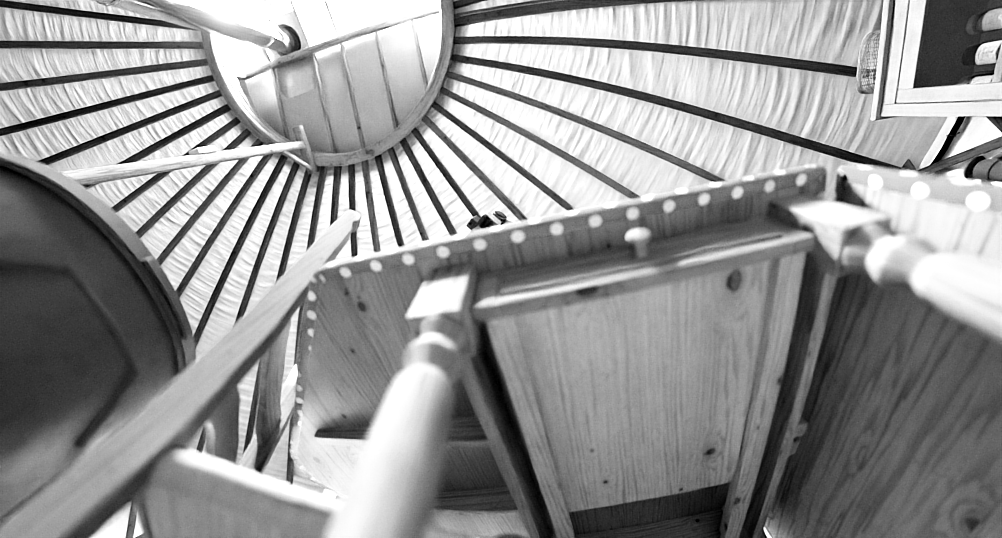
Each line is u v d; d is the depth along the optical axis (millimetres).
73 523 173
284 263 2305
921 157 1224
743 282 400
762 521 614
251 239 2306
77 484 189
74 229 387
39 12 1591
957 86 779
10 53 1584
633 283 380
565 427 498
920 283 249
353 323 517
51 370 337
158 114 2006
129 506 1787
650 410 486
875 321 389
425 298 392
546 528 724
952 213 281
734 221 450
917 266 257
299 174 2395
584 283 390
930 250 257
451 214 2253
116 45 1796
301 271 523
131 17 1783
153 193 2090
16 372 305
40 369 326
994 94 704
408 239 2316
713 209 444
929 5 801
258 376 2221
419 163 2328
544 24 1825
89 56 1768
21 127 1680
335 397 585
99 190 1945
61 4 1620
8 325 306
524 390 443
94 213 409
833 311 460
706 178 1635
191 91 2093
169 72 2002
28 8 1541
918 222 316
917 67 871
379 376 560
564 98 1905
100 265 399
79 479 191
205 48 2011
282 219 2353
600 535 764
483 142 2116
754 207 442
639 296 407
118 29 1798
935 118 1165
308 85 2399
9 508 329
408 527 163
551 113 1955
